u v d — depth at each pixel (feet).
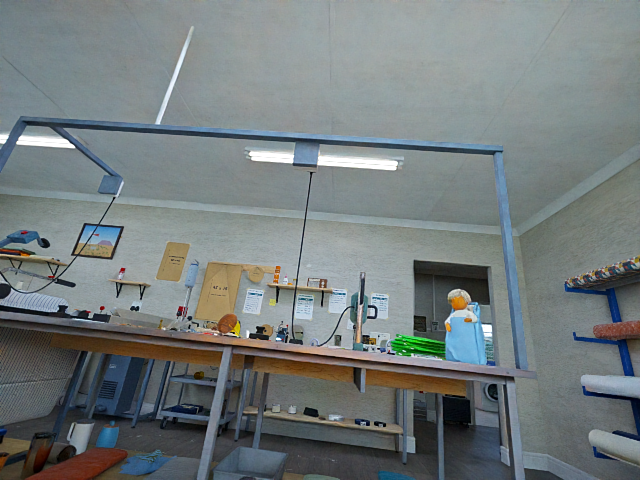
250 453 5.734
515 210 11.500
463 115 7.451
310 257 13.012
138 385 11.457
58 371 6.413
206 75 7.142
